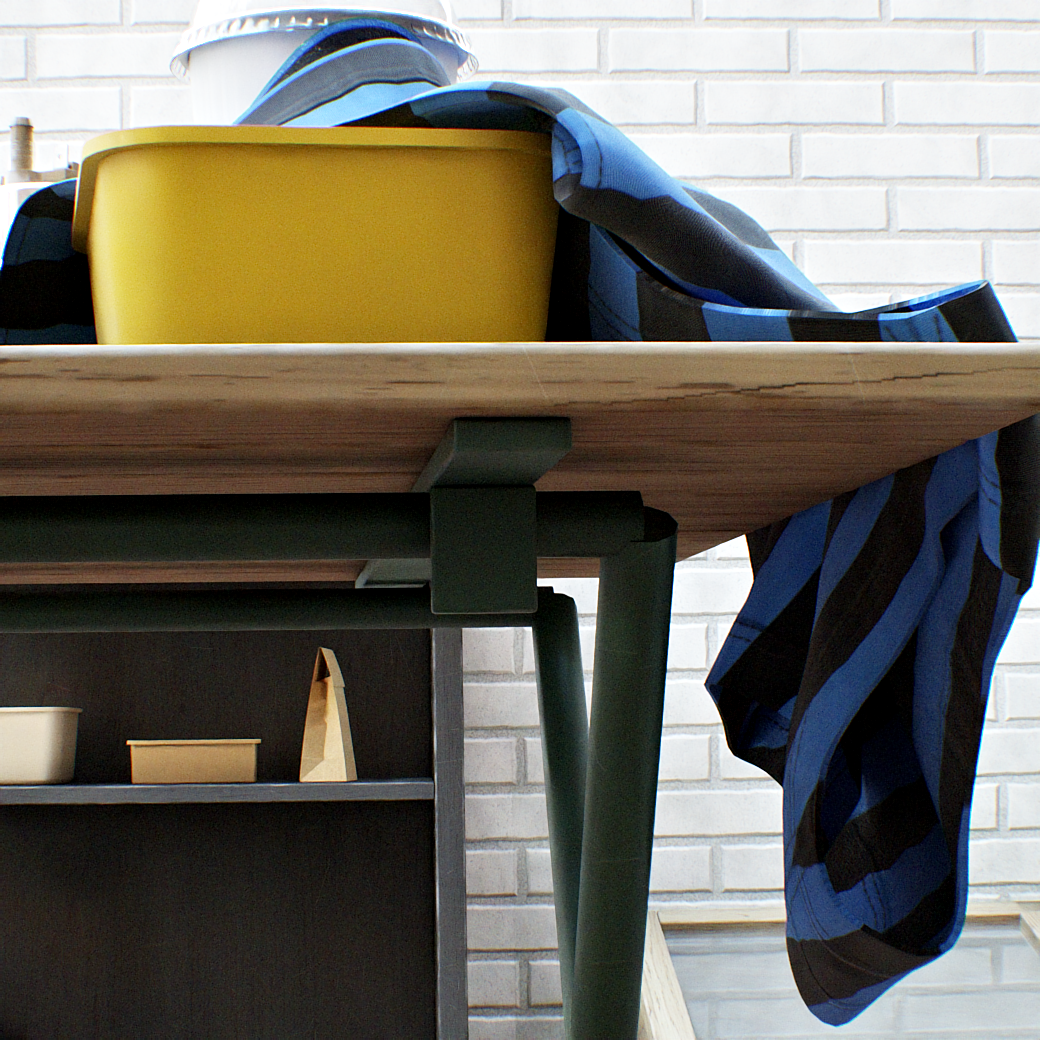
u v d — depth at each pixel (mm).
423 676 3054
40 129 3108
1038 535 626
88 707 3040
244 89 810
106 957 3023
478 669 3087
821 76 3142
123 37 3118
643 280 632
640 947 699
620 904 687
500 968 3067
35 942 3021
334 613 1027
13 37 3114
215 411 537
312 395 537
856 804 811
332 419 550
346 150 622
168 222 617
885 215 3134
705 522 841
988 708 3103
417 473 675
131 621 1021
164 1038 3020
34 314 750
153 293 620
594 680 662
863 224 3133
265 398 536
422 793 2725
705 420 562
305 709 3047
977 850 3092
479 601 621
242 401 536
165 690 3044
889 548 717
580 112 608
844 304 3126
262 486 696
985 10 3154
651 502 764
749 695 832
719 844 3083
